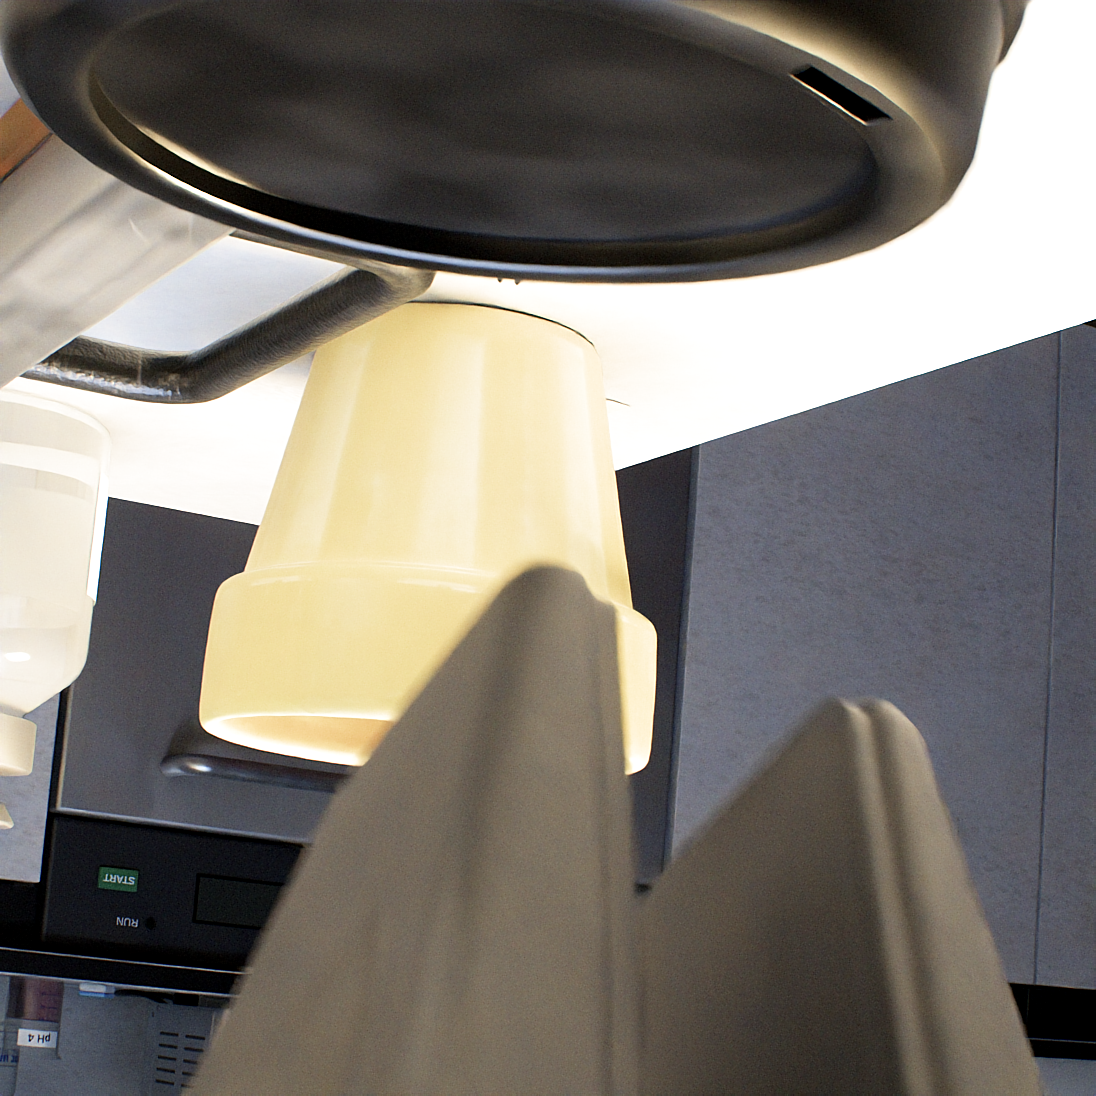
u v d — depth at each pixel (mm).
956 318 504
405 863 60
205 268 512
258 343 397
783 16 115
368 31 128
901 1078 60
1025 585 2437
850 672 2305
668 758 2185
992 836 2369
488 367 517
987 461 2434
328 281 373
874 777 68
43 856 1890
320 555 504
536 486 511
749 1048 67
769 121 133
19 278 348
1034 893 2387
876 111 160
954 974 63
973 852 2353
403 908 58
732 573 2250
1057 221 441
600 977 55
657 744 2181
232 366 408
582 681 63
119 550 1942
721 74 127
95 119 141
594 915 57
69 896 1878
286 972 66
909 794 68
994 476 2436
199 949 1928
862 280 485
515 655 63
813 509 2310
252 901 1956
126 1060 2657
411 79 134
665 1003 73
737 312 513
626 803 61
